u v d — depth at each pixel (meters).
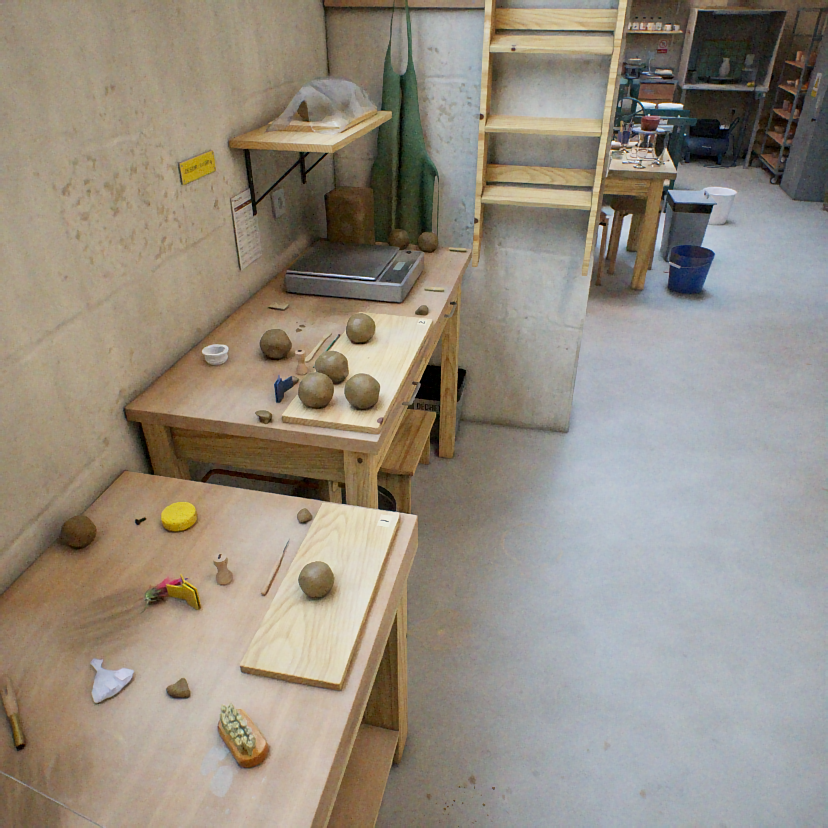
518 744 1.791
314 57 2.343
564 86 2.342
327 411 1.476
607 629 2.116
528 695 1.916
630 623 2.137
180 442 1.606
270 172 2.113
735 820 1.627
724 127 8.223
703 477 2.786
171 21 1.524
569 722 1.845
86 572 1.278
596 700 1.903
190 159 1.658
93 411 1.427
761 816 1.635
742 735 1.815
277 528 1.386
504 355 2.932
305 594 1.210
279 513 1.426
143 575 1.272
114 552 1.324
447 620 2.145
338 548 1.310
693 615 2.165
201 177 1.724
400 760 1.742
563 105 2.373
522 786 1.696
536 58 2.314
